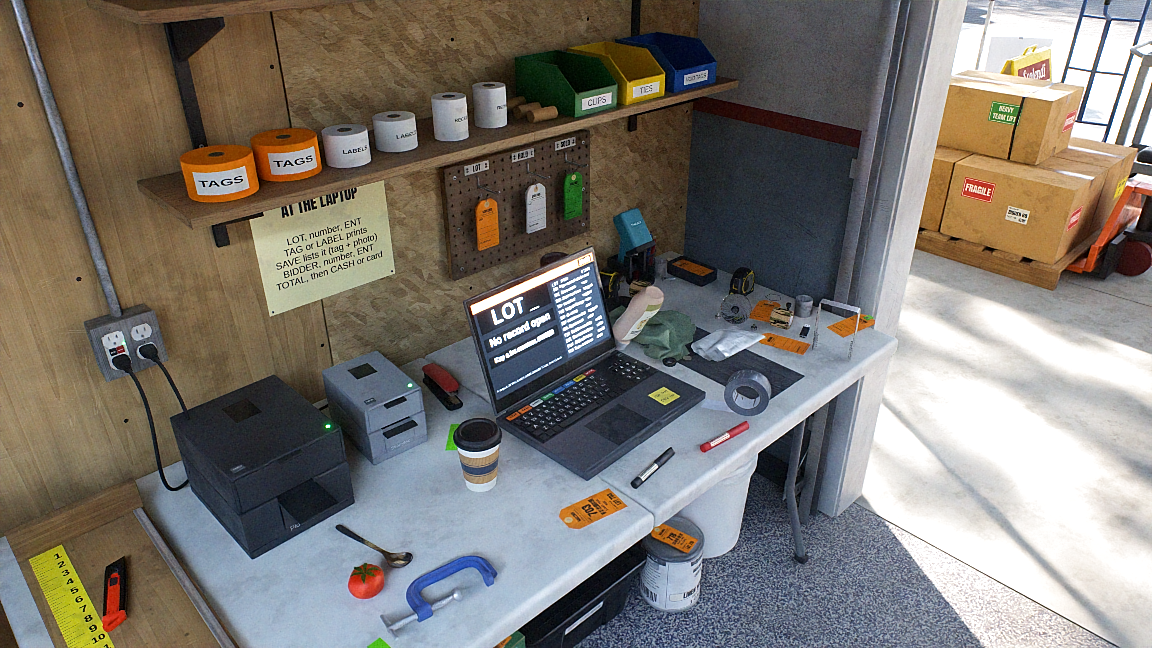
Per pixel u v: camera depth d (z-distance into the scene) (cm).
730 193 237.9
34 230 131.1
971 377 319.2
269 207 130.1
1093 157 410.3
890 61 185.1
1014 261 394.1
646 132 226.8
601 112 176.8
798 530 230.0
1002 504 254.5
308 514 132.1
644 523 144.0
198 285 153.1
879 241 206.2
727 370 187.3
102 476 153.1
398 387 157.6
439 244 189.7
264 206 129.5
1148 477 265.6
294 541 139.6
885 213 202.4
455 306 200.0
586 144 208.4
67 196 132.7
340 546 138.5
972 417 295.5
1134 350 336.8
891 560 233.8
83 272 138.4
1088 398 306.0
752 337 195.2
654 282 228.5
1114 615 216.1
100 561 133.5
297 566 134.5
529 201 197.1
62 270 136.0
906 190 200.5
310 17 150.1
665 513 147.8
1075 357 332.1
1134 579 227.1
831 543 239.9
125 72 132.2
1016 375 320.3
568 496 149.5
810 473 238.6
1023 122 396.4
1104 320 359.7
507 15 180.5
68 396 143.8
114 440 152.3
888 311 220.2
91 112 130.8
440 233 188.8
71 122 129.4
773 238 231.9
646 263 222.4
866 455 248.9
